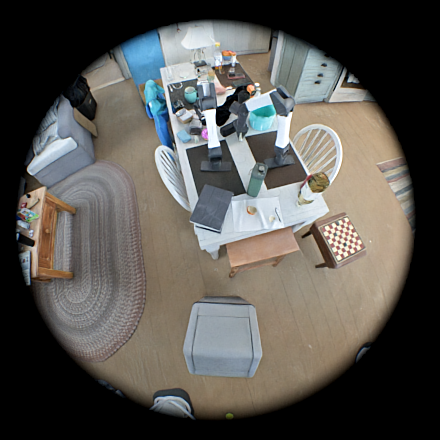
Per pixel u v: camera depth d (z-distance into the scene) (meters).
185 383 1.310
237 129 1.108
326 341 1.368
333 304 1.473
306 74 1.902
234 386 1.288
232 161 1.145
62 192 2.027
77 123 2.007
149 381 1.317
